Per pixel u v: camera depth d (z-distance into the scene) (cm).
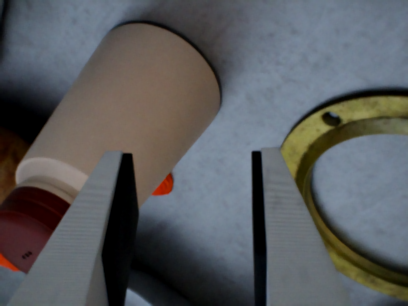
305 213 13.8
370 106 31.4
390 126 31.3
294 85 32.8
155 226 44.2
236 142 36.6
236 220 40.7
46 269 12.8
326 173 35.5
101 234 13.6
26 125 42.9
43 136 30.7
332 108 32.3
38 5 36.1
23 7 36.6
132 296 44.6
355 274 39.0
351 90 31.7
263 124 35.1
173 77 32.5
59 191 28.9
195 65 33.3
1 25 38.1
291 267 12.5
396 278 37.8
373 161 33.8
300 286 12.1
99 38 35.8
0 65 40.3
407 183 33.8
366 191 35.2
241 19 31.6
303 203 14.0
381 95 30.8
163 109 31.8
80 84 32.3
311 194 36.9
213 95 34.2
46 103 40.8
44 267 12.9
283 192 14.4
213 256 43.8
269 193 14.4
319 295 11.9
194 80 33.2
